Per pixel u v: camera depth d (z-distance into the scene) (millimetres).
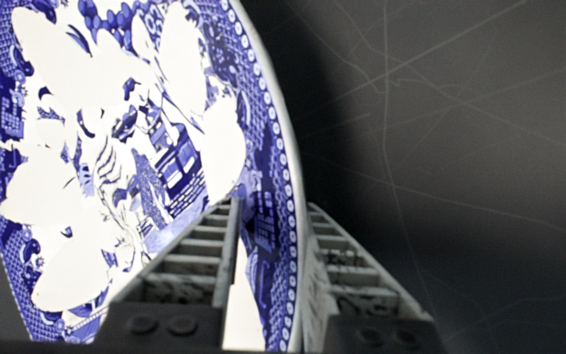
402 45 127
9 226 251
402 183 133
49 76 219
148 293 93
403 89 129
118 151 207
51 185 238
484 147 117
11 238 251
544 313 114
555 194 109
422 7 122
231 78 137
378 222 139
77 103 217
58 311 238
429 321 87
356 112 139
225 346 163
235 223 125
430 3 121
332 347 80
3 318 349
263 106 125
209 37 140
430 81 124
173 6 151
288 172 121
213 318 82
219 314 83
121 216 213
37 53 216
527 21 108
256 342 145
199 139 168
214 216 129
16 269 251
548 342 115
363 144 139
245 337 151
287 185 123
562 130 106
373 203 140
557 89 106
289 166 120
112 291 222
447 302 129
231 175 154
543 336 115
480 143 118
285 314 131
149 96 185
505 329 121
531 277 115
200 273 103
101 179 220
